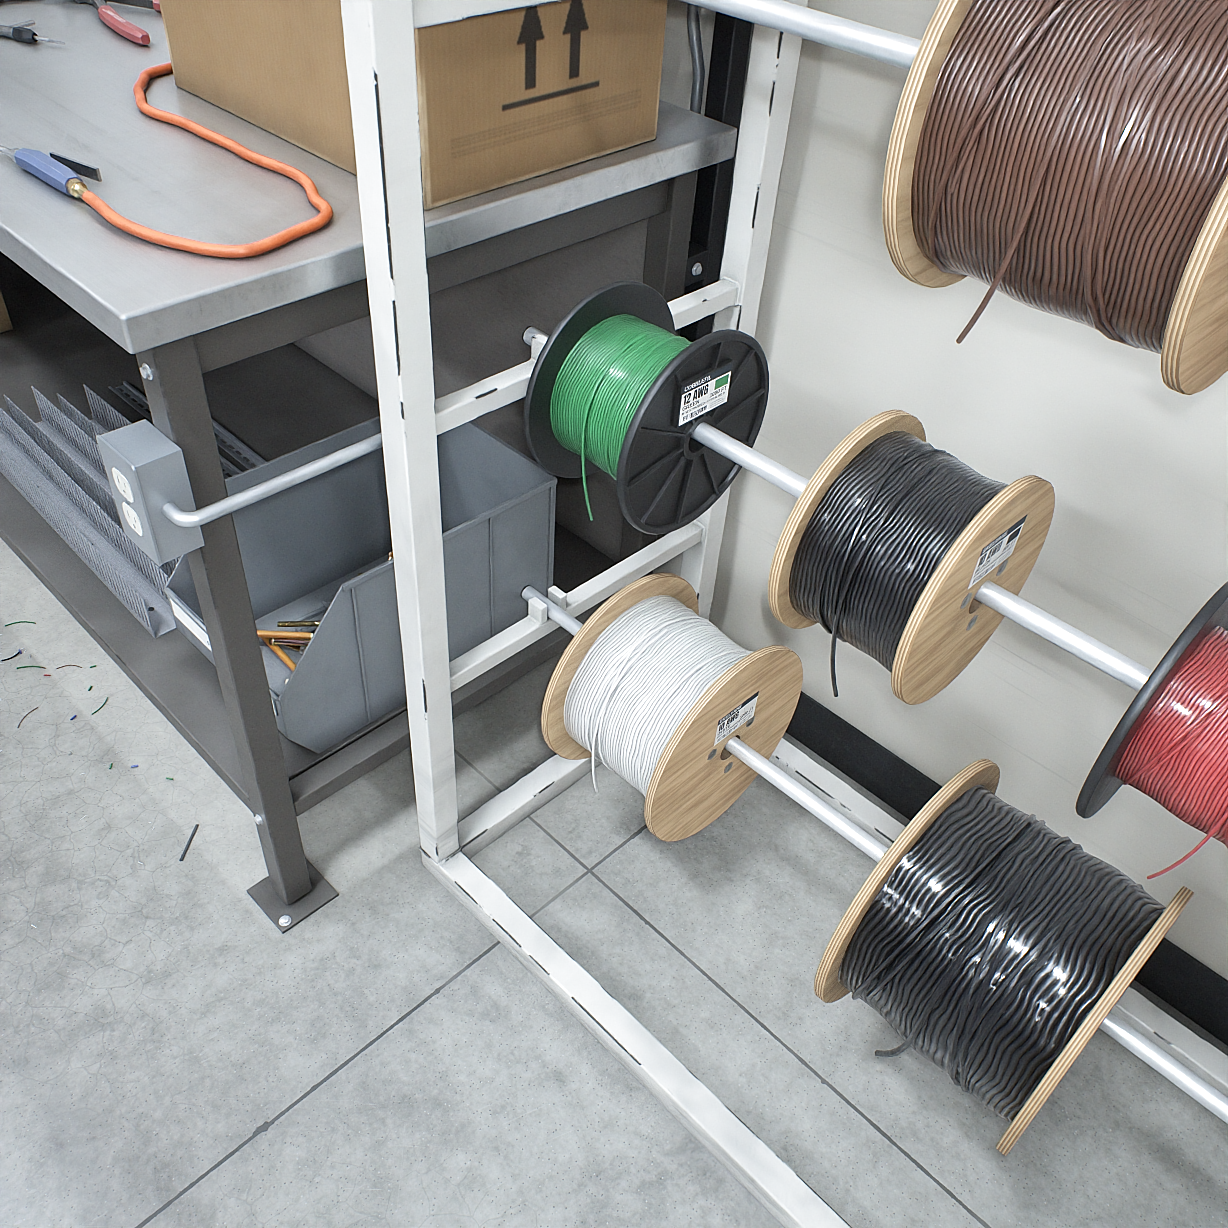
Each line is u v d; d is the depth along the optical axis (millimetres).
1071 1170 1309
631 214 1293
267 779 1333
